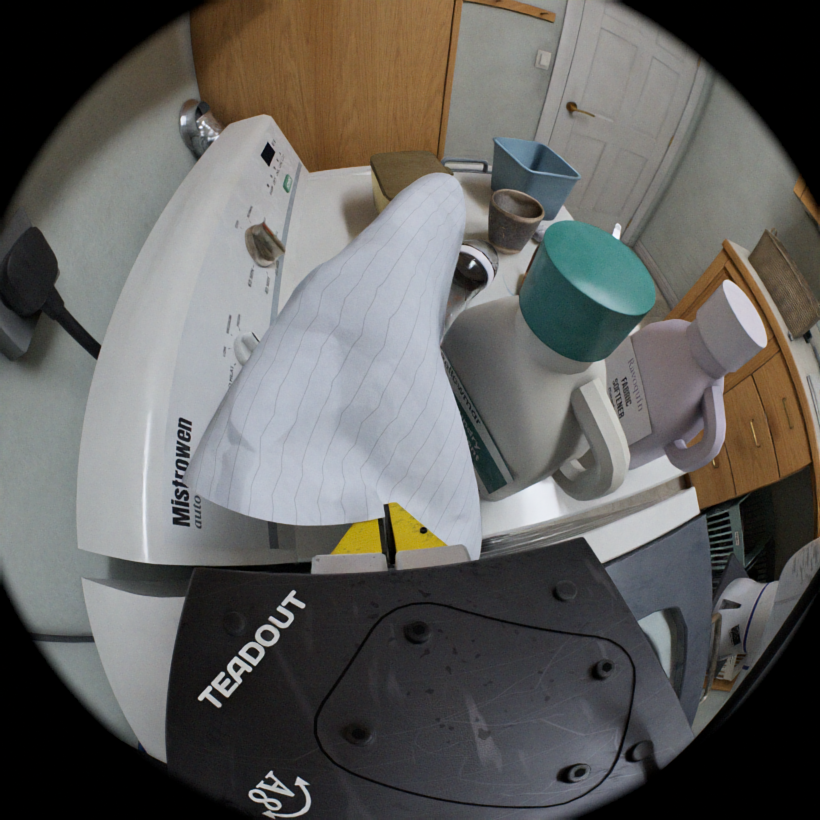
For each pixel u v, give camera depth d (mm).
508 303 218
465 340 240
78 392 249
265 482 109
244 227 350
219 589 64
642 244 1910
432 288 146
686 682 215
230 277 314
